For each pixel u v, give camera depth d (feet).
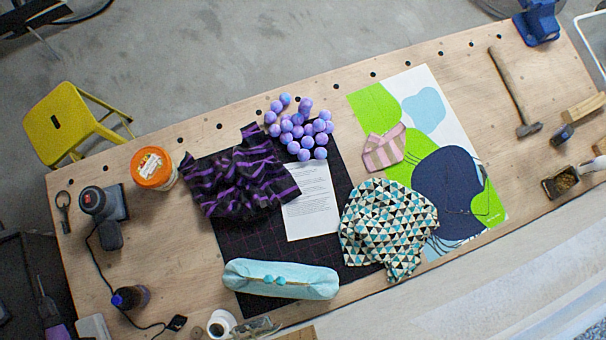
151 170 3.131
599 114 3.695
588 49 4.044
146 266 3.304
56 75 6.945
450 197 3.471
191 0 7.323
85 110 4.510
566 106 3.706
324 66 6.995
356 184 3.493
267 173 3.441
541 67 3.807
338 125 3.619
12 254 3.103
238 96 6.845
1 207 6.324
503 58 3.818
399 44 7.125
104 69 6.968
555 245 2.118
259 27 7.176
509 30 3.904
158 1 7.323
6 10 7.350
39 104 4.530
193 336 3.123
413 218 3.293
